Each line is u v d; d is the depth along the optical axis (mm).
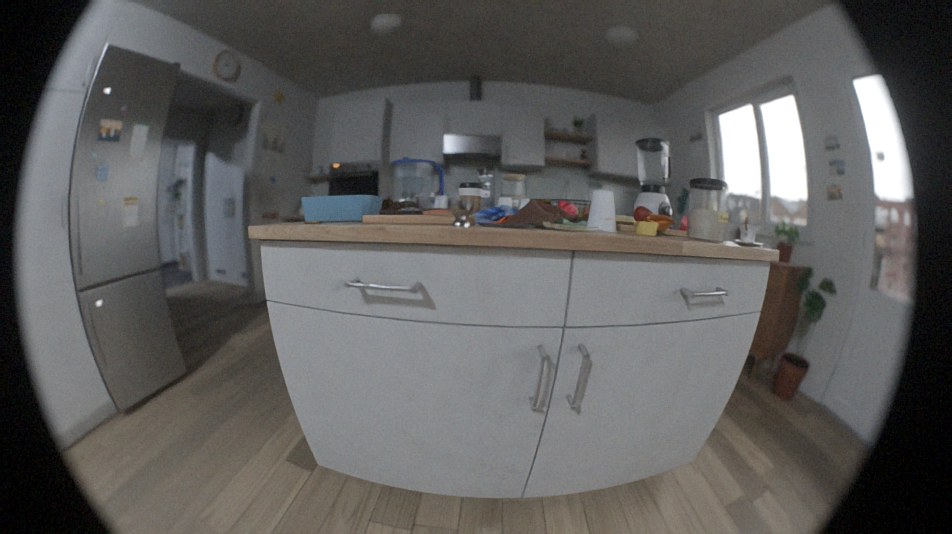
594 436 508
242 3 814
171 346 782
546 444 519
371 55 2084
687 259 429
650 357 467
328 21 1411
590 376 483
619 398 487
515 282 465
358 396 536
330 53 1909
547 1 1275
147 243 667
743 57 898
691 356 458
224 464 496
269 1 933
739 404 762
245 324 1714
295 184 2794
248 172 2017
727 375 457
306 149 2905
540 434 516
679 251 410
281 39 1456
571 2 1230
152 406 506
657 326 455
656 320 454
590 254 447
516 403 504
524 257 457
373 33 1713
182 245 3004
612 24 1355
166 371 703
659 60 1613
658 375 472
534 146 2532
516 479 548
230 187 2488
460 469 553
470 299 476
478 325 489
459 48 2060
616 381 481
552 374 488
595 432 506
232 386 966
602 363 476
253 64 1615
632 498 527
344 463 593
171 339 792
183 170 2819
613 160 2474
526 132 2515
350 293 495
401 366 510
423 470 564
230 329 1568
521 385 496
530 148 2538
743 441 522
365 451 571
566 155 2669
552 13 1407
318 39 1629
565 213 582
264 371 1192
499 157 2742
